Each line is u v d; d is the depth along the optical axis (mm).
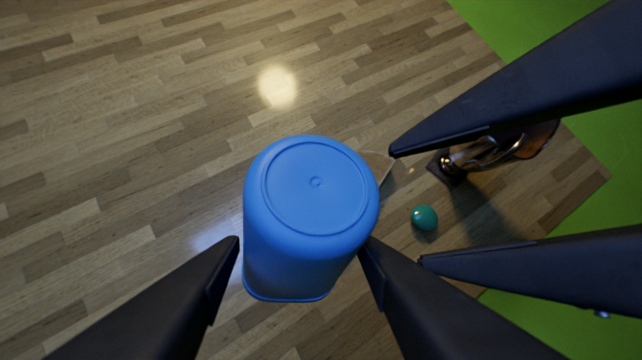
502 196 343
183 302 63
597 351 291
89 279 250
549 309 301
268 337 253
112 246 263
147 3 379
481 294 297
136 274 257
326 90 366
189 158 306
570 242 78
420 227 297
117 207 276
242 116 334
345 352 257
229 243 100
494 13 481
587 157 386
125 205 278
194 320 62
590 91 84
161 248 268
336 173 83
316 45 393
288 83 362
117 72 333
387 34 422
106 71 331
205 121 325
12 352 225
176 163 301
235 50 370
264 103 346
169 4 384
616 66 82
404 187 329
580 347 290
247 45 376
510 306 296
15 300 237
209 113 330
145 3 379
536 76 90
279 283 100
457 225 320
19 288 241
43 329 233
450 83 402
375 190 83
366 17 429
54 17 350
